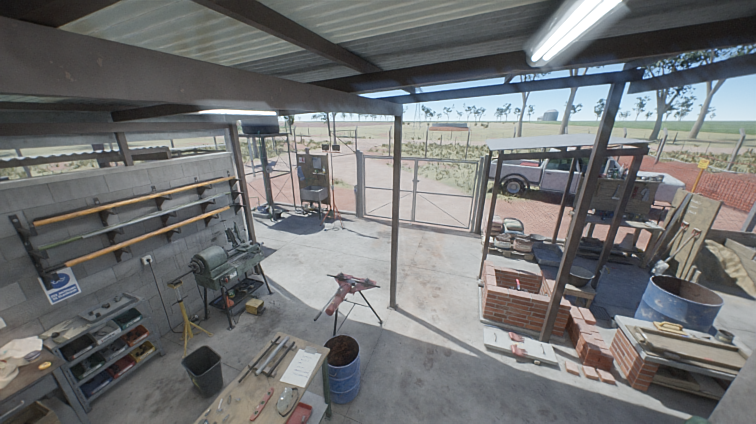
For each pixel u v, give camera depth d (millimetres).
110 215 2743
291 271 4835
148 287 3166
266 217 7403
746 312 3775
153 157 3448
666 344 2626
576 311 3424
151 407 2541
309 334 3409
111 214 2568
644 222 4896
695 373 2678
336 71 1833
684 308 2827
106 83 576
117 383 2774
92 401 2595
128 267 2948
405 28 1083
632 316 3706
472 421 2419
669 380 2582
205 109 2183
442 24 1084
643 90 2053
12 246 2158
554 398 2617
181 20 902
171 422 2414
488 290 3441
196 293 3772
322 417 2294
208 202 3599
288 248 5705
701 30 1076
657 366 2558
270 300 4055
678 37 1105
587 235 5627
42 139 2333
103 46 564
